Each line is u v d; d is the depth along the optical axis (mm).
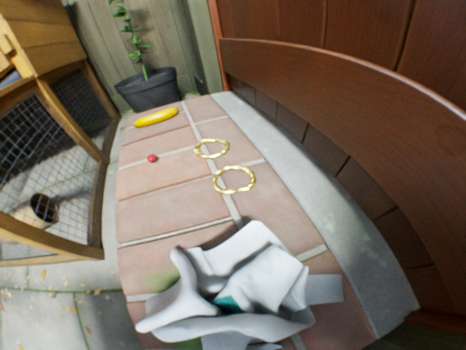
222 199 300
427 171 99
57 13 229
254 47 276
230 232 258
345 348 102
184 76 915
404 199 133
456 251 63
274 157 353
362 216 241
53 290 301
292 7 143
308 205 272
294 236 240
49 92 323
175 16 552
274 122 438
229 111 500
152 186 338
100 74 715
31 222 370
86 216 484
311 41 171
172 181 341
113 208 496
